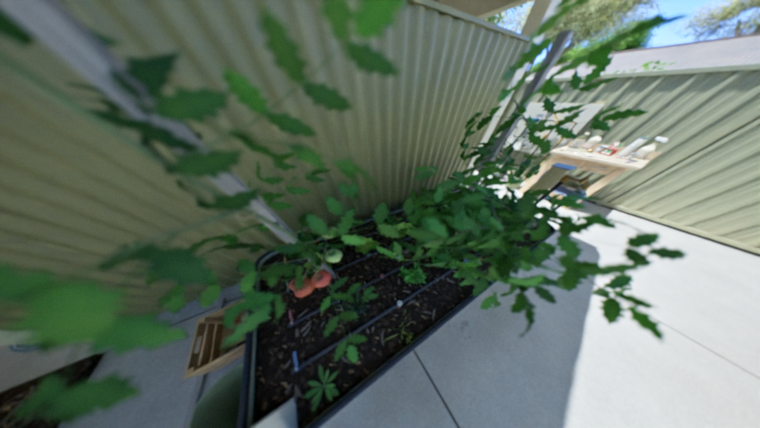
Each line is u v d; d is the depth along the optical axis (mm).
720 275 1297
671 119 1522
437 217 378
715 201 1527
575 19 16389
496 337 936
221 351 861
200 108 157
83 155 443
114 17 340
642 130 1678
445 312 657
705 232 1631
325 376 493
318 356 529
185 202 634
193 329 949
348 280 766
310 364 523
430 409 715
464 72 838
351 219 366
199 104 155
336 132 733
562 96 2029
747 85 1233
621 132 1789
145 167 517
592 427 681
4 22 112
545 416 703
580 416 704
